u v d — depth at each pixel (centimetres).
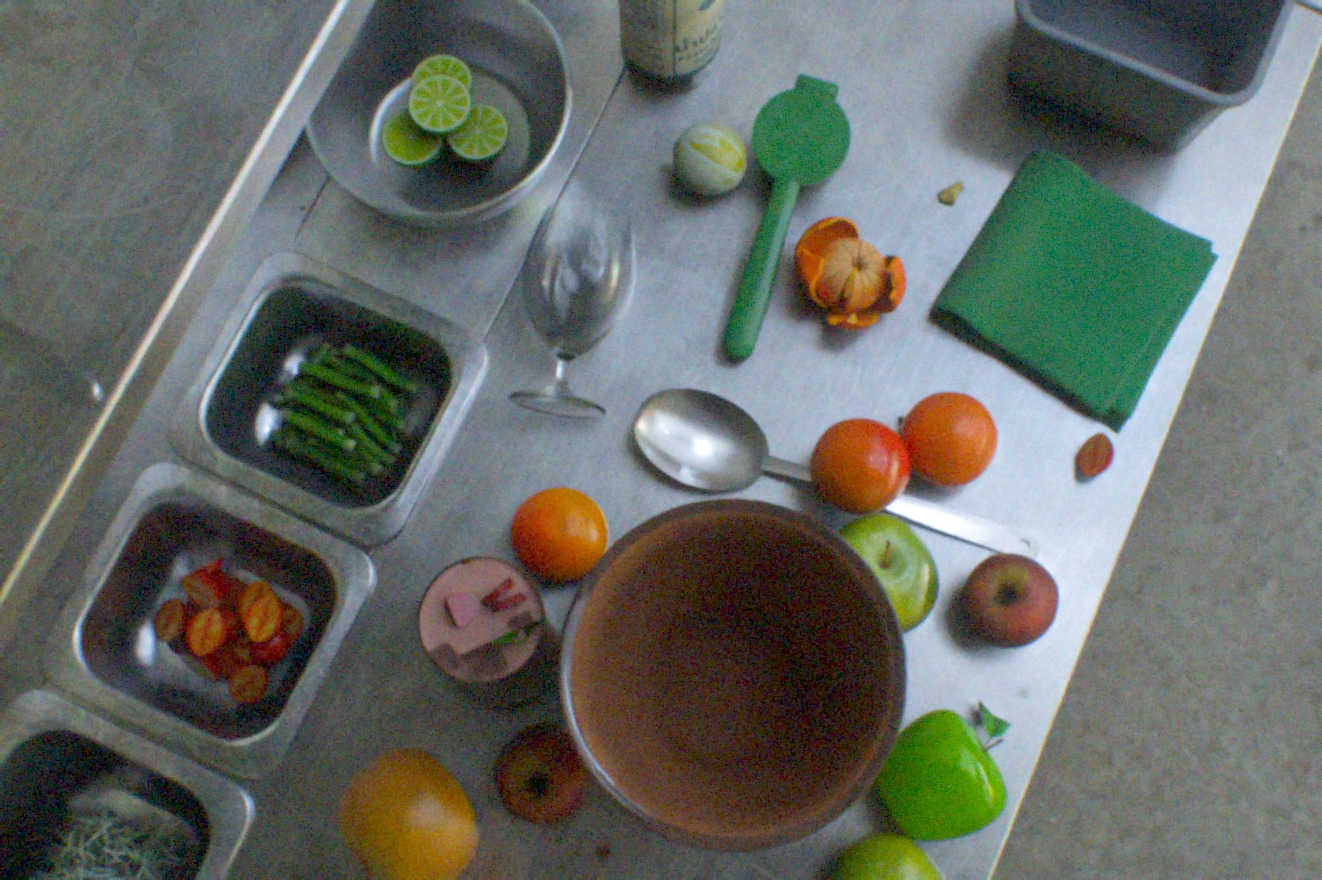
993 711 98.9
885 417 103.8
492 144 104.2
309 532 101.0
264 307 105.6
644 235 107.0
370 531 101.0
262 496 102.0
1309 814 180.3
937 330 105.3
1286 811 180.4
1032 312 104.4
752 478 101.9
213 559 106.9
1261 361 194.2
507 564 87.1
